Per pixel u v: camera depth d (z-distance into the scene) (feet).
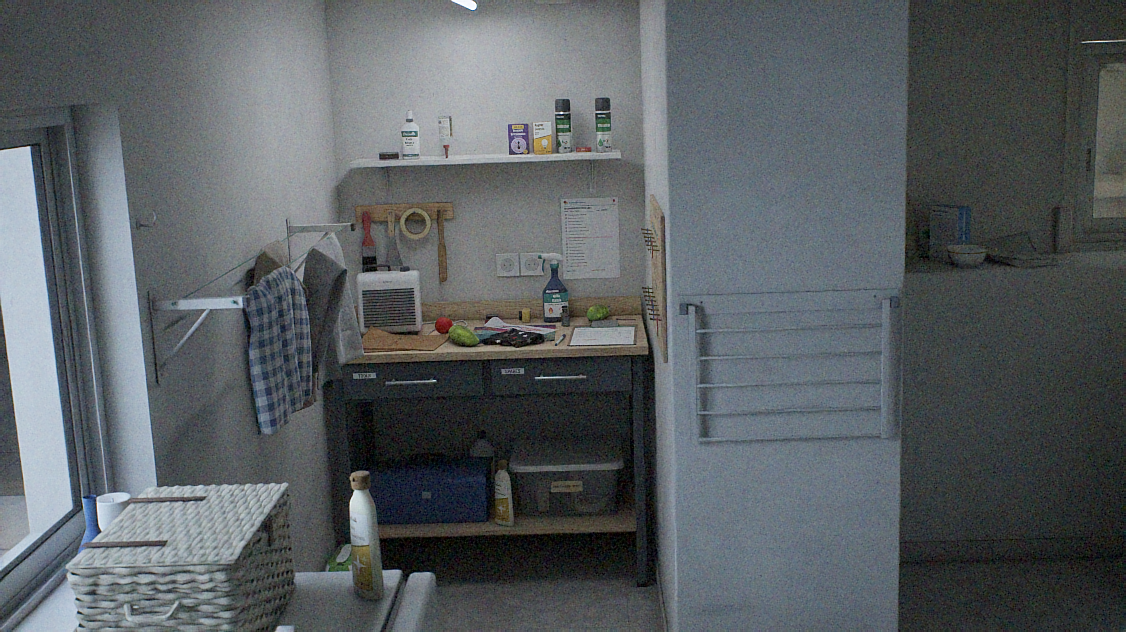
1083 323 14.251
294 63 13.233
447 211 15.270
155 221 8.502
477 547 15.790
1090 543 14.738
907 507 14.726
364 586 7.482
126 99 8.384
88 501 7.815
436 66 14.987
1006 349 14.328
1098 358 14.328
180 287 9.359
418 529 14.464
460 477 14.553
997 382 14.407
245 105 11.290
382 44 14.949
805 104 10.348
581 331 14.545
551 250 15.399
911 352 14.357
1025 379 14.393
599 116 14.601
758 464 10.968
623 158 15.159
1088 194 15.300
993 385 14.415
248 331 9.173
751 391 10.840
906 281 14.196
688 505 11.056
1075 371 14.363
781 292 10.626
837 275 10.625
